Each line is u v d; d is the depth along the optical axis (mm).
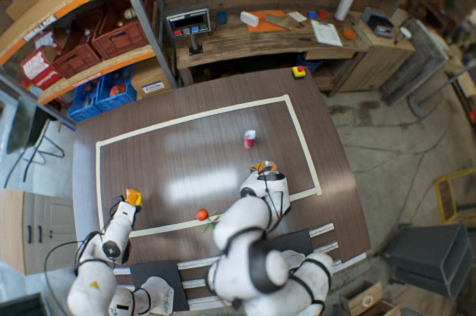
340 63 1752
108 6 803
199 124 1074
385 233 1607
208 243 891
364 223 918
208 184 978
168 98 1126
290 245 859
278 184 661
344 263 858
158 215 924
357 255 865
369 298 1200
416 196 1717
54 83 818
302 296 380
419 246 1067
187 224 916
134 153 1019
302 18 1289
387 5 1223
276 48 1175
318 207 948
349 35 1227
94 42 696
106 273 355
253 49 1166
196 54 1150
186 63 1126
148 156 1016
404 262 1142
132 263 840
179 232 903
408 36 1213
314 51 1257
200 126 1070
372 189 1749
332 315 1369
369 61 1452
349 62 1483
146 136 1050
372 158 1850
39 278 1295
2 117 2030
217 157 1020
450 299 609
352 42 1247
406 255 1131
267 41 1195
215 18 1277
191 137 1051
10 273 1197
